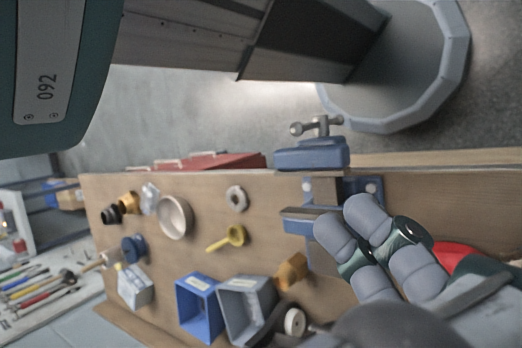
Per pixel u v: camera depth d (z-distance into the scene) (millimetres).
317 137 482
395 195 477
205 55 513
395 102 1027
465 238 429
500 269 57
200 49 496
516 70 1007
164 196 889
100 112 2881
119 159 2836
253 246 699
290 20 611
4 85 148
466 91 1102
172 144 2274
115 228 1144
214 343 883
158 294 1037
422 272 84
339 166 392
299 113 1548
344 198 484
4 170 3403
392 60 1007
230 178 701
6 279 1641
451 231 438
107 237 1207
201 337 793
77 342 1111
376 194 480
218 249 782
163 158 2385
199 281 805
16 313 1291
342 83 1107
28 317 1291
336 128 1441
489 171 397
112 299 1309
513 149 902
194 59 501
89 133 3122
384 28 1002
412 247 89
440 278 81
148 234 995
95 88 185
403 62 988
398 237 93
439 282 80
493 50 1032
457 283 56
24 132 180
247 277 709
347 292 568
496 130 1071
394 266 91
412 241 90
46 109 173
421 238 93
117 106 2662
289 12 591
